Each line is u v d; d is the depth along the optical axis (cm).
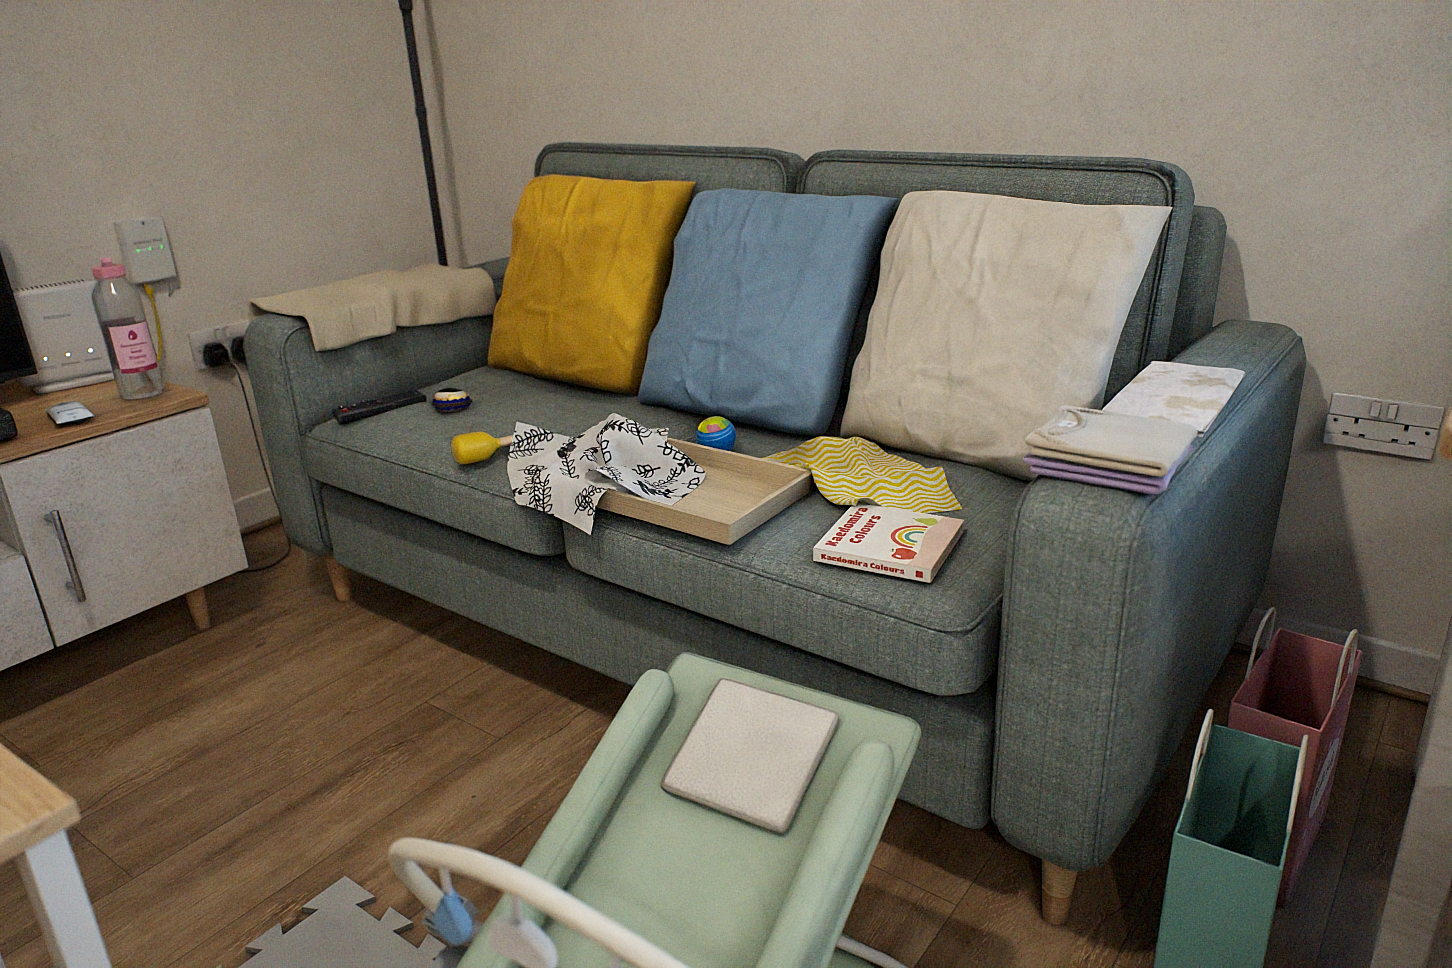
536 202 204.7
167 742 176.3
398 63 261.2
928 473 147.5
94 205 213.2
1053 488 109.9
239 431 247.4
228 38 227.5
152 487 189.8
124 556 188.3
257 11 231.3
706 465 159.4
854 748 109.3
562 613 166.5
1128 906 135.6
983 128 187.0
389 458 177.6
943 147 192.6
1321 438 171.0
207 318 236.0
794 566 132.3
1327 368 167.1
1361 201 157.1
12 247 203.4
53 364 199.1
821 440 160.1
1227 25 159.8
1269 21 156.5
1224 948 111.1
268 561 237.7
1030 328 146.9
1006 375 147.5
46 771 170.6
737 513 143.3
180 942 136.5
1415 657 172.3
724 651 146.6
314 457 188.8
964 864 143.3
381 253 268.2
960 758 127.5
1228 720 131.1
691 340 179.5
